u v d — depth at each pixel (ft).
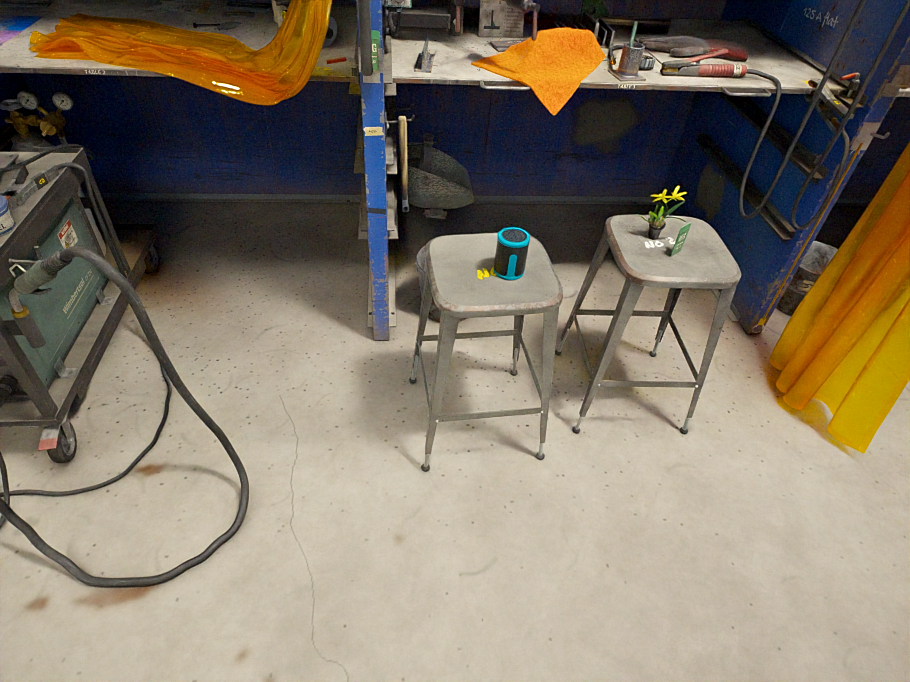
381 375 6.672
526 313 4.623
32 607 4.635
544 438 5.748
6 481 5.185
